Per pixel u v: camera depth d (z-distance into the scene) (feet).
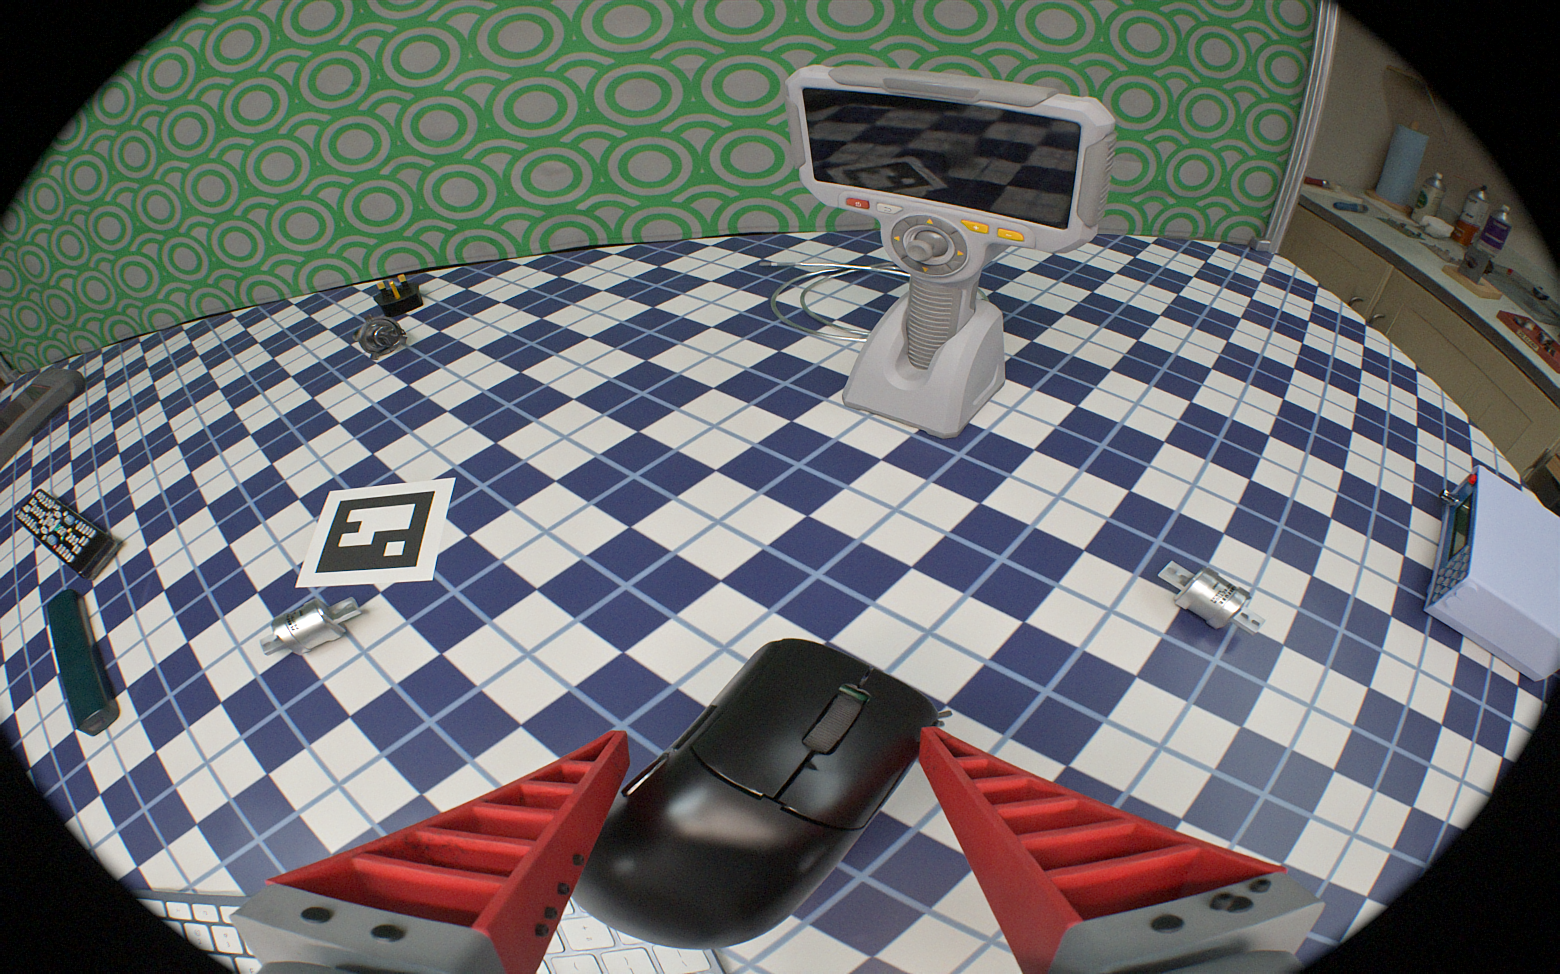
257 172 1.766
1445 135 3.027
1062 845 0.315
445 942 0.200
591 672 1.049
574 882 0.349
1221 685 0.943
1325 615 1.012
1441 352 2.735
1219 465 1.328
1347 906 0.571
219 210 1.855
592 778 0.437
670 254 2.171
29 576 1.192
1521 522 0.914
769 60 1.702
